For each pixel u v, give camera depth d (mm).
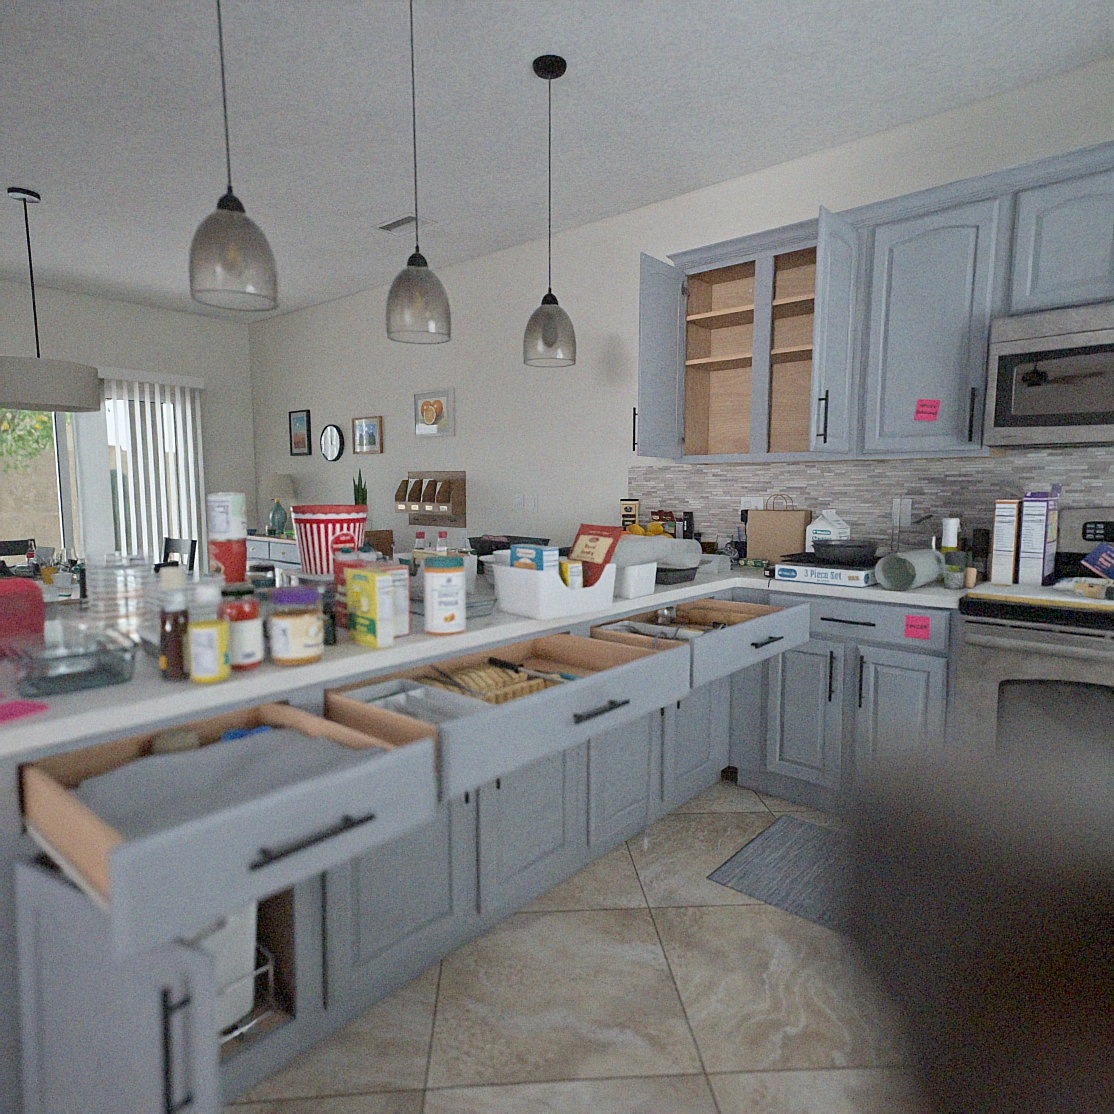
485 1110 1524
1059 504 2744
